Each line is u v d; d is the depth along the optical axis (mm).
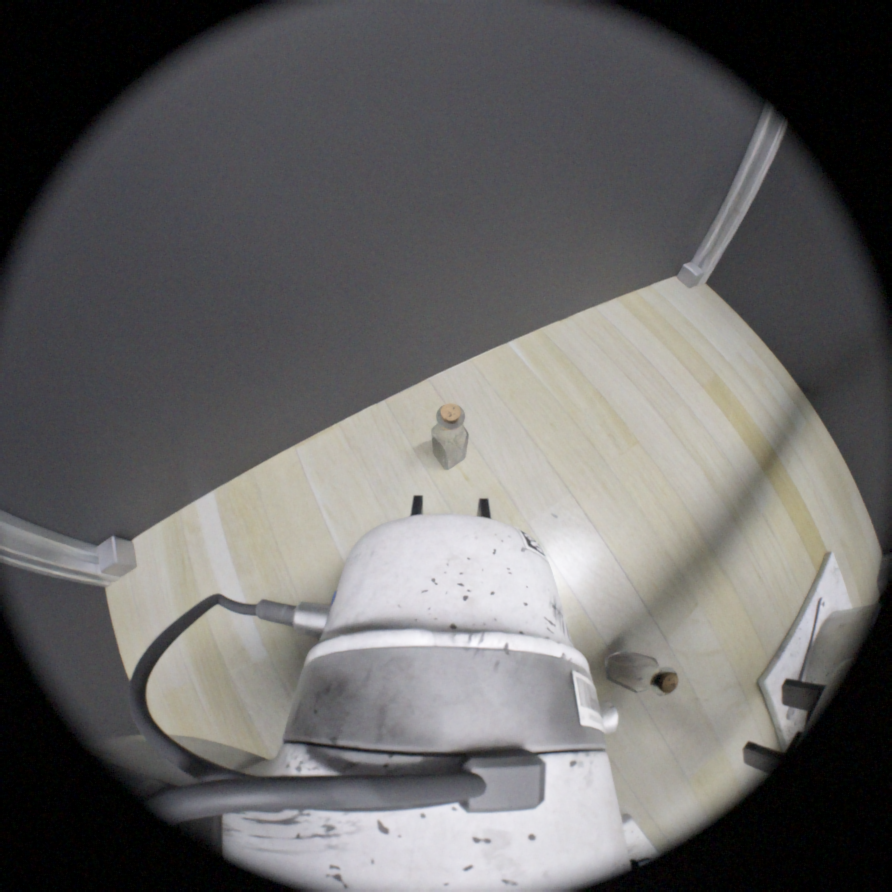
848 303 158
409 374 256
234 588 199
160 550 208
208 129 62
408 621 68
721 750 119
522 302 251
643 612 187
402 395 269
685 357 290
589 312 315
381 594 77
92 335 89
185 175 71
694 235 287
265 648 181
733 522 210
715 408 262
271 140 79
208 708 154
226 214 94
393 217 138
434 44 67
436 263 177
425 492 233
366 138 97
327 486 235
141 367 120
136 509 188
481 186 143
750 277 284
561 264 232
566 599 196
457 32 63
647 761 131
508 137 121
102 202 55
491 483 235
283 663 177
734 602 180
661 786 117
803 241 182
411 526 99
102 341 95
